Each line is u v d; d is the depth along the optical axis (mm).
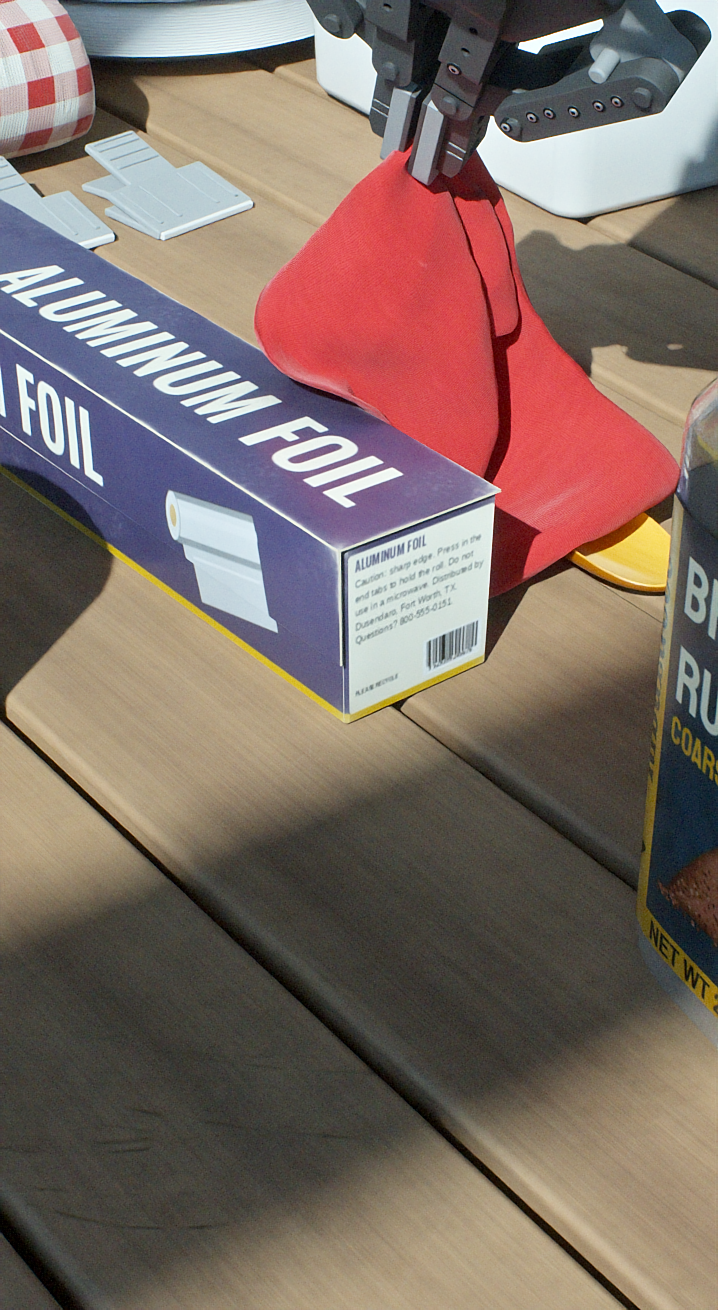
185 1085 500
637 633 659
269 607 621
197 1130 489
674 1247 464
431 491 612
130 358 676
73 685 631
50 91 922
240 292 854
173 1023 517
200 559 642
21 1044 510
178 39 1030
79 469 681
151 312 704
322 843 574
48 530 702
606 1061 509
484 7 545
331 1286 453
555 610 669
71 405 671
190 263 875
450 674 636
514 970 535
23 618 659
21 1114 492
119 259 878
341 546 586
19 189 898
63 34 927
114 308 705
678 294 861
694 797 492
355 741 611
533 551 670
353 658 607
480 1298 452
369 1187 476
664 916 517
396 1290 453
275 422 644
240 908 552
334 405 654
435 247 644
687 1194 476
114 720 617
